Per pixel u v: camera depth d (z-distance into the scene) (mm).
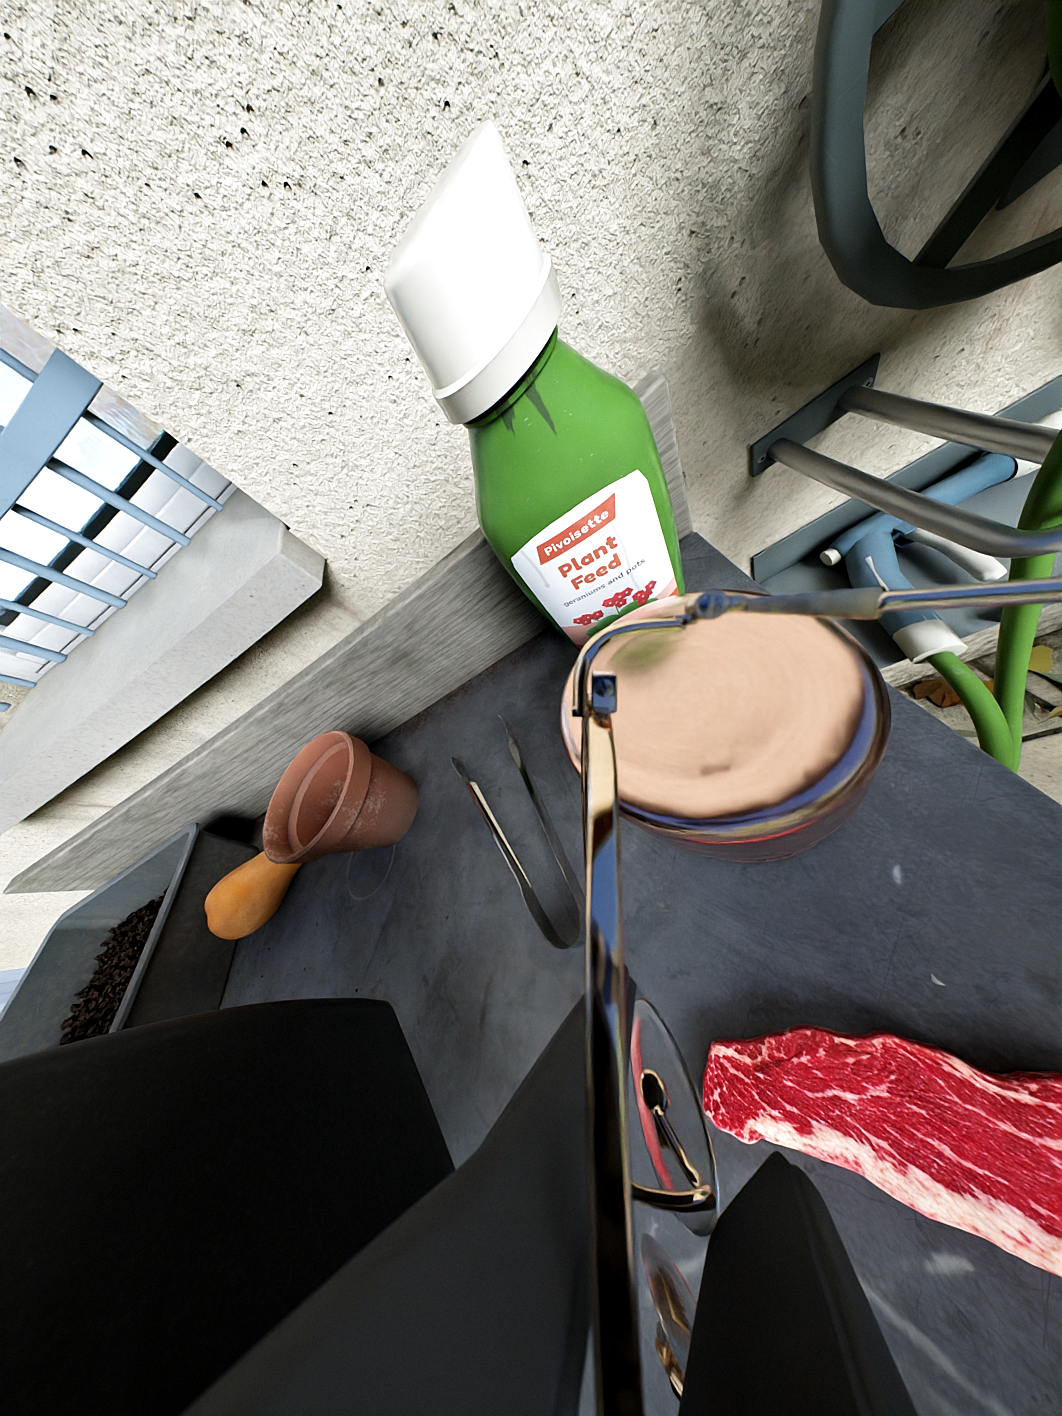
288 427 295
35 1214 112
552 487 173
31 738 481
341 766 389
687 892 229
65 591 566
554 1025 240
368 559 380
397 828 363
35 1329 103
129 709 408
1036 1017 166
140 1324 109
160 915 401
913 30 253
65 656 494
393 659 376
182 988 396
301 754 369
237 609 346
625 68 231
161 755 536
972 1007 172
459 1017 274
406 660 381
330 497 333
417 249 123
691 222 273
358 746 334
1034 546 256
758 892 214
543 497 176
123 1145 126
